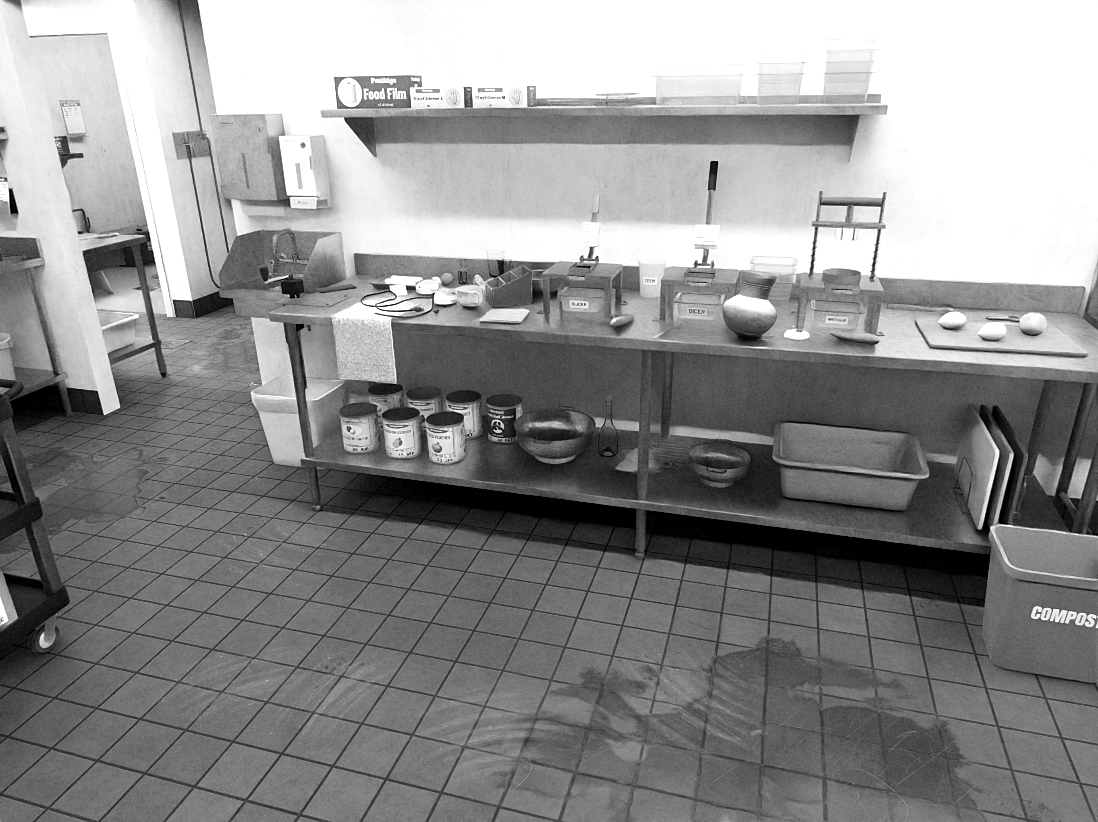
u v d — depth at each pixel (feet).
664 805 6.486
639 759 6.934
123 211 27.837
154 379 16.373
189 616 8.924
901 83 8.989
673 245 10.420
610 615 8.833
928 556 9.845
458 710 7.513
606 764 6.888
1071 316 9.208
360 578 9.573
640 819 6.365
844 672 7.924
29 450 13.173
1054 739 7.079
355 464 10.572
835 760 6.894
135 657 8.286
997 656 7.925
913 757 6.912
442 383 12.243
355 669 8.066
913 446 9.570
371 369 9.753
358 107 10.281
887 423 10.507
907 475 8.842
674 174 10.075
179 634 8.628
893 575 9.475
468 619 8.802
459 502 11.304
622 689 7.744
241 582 9.530
